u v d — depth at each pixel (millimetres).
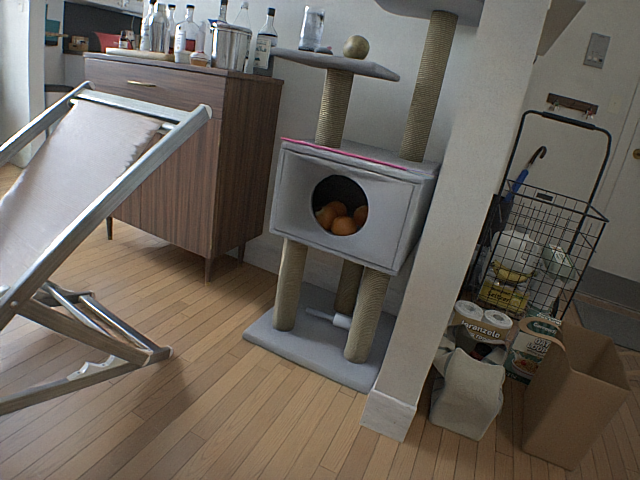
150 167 816
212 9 1578
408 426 999
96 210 729
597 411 912
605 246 2162
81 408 913
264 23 1502
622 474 983
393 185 1003
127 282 1509
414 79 1336
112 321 1208
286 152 1105
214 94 1242
